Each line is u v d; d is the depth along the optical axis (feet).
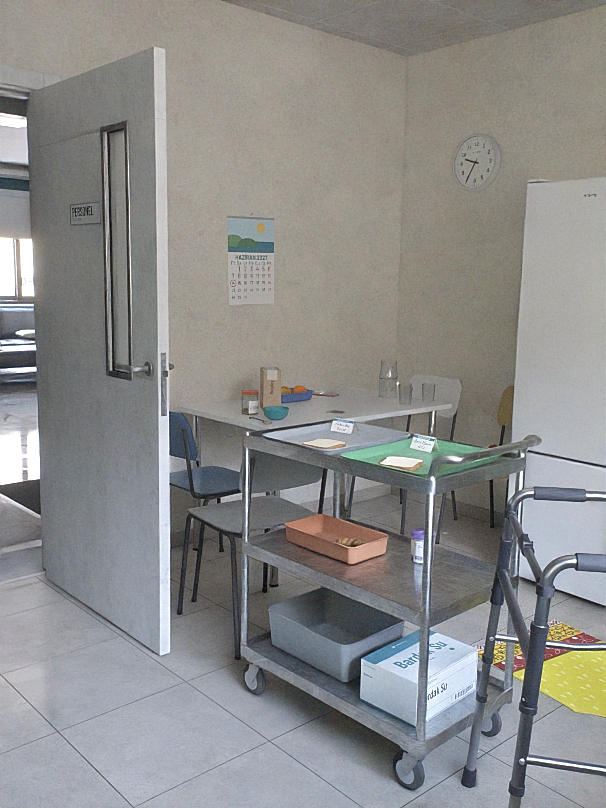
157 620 9.355
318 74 13.944
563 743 7.850
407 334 15.954
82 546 10.702
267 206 13.563
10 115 18.183
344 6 12.600
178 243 12.490
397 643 7.838
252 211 13.366
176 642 9.780
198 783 7.112
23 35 10.553
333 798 6.945
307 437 8.404
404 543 8.598
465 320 14.860
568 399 10.954
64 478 10.944
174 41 12.015
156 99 8.436
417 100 15.266
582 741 7.894
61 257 10.411
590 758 7.622
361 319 15.434
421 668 6.725
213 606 10.851
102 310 9.708
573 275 10.741
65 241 10.283
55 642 9.739
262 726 8.009
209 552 12.949
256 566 12.365
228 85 12.743
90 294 9.903
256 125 13.201
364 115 14.799
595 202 10.426
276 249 13.811
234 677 8.960
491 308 14.408
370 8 12.671
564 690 8.816
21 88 10.611
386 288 15.794
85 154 9.668
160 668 9.136
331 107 14.238
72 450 10.680
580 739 7.927
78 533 10.761
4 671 9.030
